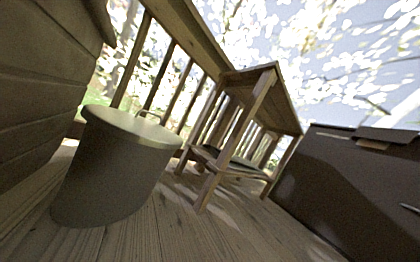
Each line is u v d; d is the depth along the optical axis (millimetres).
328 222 971
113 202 324
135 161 308
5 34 158
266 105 813
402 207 838
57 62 238
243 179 1516
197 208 529
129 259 303
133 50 555
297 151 1220
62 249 284
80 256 282
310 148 1160
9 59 169
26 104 218
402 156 893
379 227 859
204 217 536
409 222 820
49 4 192
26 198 347
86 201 305
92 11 266
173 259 340
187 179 794
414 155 875
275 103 731
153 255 328
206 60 735
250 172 816
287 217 1037
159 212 449
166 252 346
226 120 1002
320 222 995
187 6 553
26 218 313
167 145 333
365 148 977
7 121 206
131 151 294
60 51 235
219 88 725
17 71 191
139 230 364
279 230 767
